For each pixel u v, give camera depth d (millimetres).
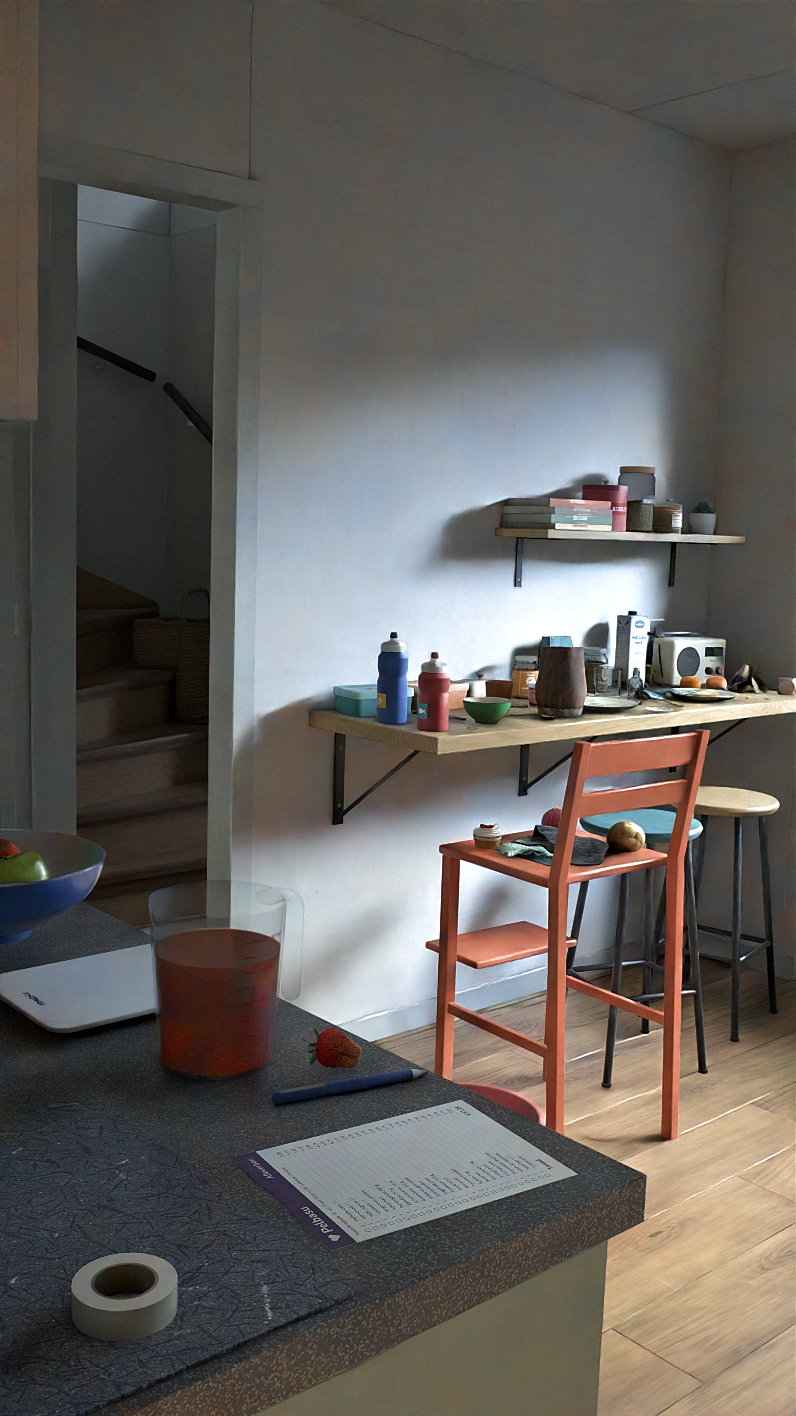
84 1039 1194
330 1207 911
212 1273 820
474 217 3467
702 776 4394
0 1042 1179
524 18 3123
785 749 4146
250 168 3003
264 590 3173
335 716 3224
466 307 3487
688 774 2935
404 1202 921
